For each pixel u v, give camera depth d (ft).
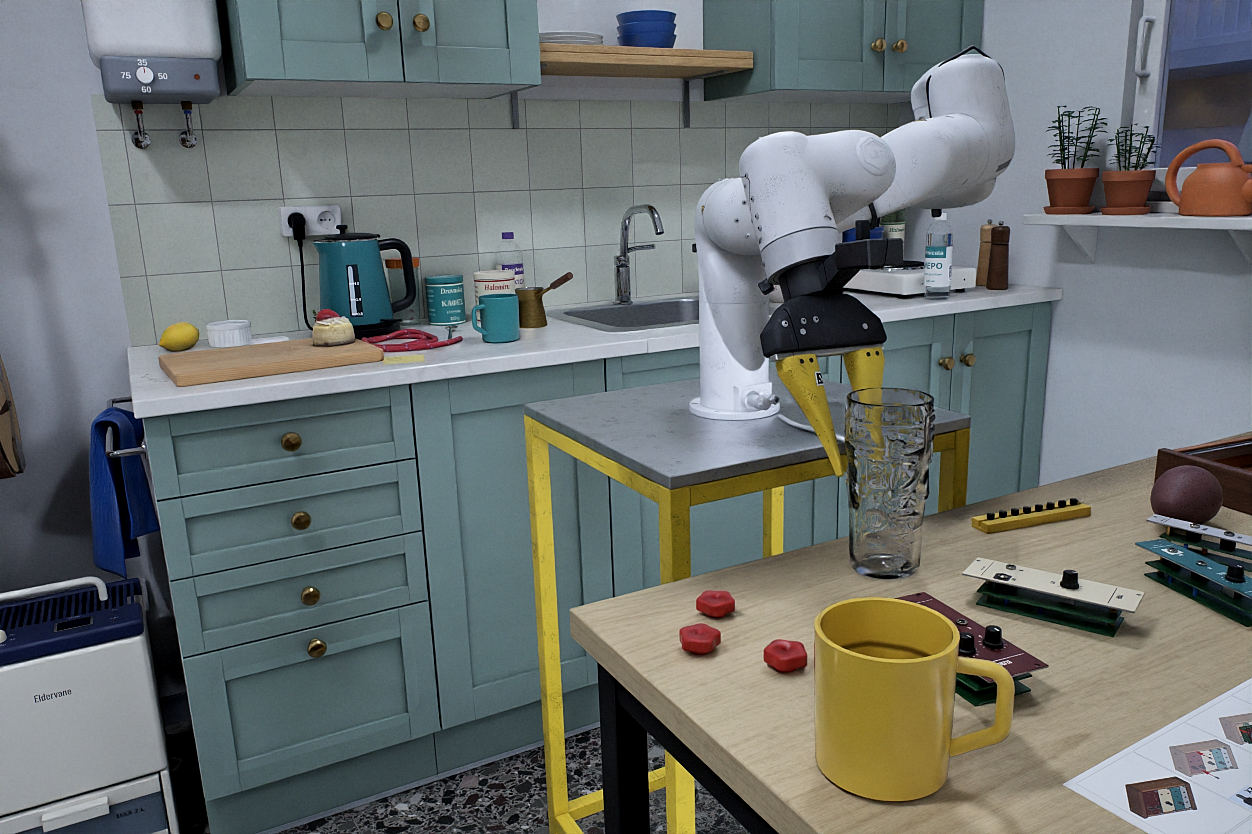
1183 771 1.812
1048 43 7.915
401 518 5.740
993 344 7.977
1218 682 2.122
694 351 6.515
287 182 6.895
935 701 1.698
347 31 5.943
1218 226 6.341
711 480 3.446
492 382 5.845
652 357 6.362
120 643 5.303
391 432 5.628
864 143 2.954
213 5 5.826
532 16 6.461
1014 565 2.563
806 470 3.660
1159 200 7.454
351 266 6.486
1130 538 2.959
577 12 7.695
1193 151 6.625
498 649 6.276
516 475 6.081
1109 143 7.563
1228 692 2.077
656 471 3.432
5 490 6.442
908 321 7.421
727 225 3.716
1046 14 7.892
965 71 3.428
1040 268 8.299
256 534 5.370
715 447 3.694
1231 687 2.100
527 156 7.727
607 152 8.060
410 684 5.991
